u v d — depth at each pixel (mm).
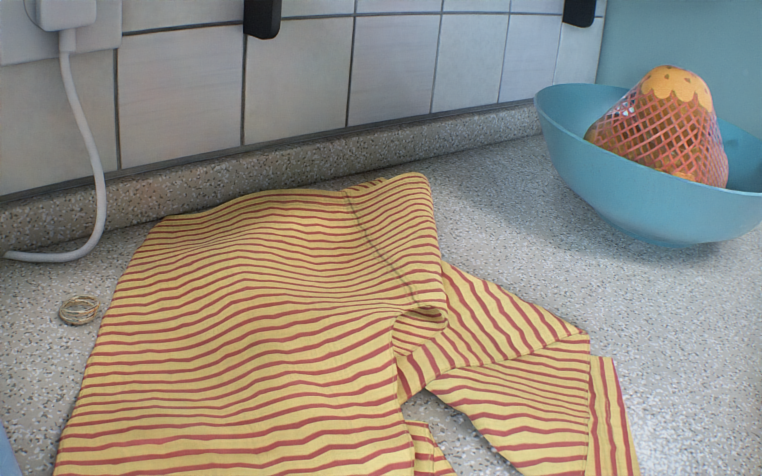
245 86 491
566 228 512
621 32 722
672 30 659
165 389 316
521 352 348
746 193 388
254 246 421
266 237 436
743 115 604
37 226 427
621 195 446
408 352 337
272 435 279
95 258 430
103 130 439
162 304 382
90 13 365
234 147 512
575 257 469
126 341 351
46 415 295
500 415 294
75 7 358
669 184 407
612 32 733
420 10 557
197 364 337
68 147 429
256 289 372
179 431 277
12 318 362
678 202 414
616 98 616
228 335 347
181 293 387
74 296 381
